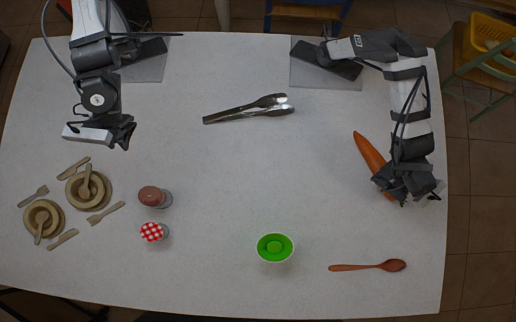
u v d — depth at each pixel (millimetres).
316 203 1016
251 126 1063
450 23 2206
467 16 2229
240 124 1064
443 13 2225
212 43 1124
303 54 1089
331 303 951
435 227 1003
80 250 970
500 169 1976
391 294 957
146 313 1484
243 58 1113
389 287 962
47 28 2150
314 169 1037
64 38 1128
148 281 956
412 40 669
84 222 990
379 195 1023
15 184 1009
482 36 1660
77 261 962
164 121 1062
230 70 1102
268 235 868
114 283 951
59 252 966
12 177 1014
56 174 1020
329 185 1028
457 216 1909
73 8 640
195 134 1055
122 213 999
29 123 1055
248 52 1118
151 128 1057
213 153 1043
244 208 1009
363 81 1103
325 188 1026
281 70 1105
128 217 997
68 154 1035
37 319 1302
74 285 945
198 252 979
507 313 1767
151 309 937
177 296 948
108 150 1040
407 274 971
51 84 1087
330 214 1009
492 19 1513
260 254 856
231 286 959
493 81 1613
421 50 653
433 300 952
